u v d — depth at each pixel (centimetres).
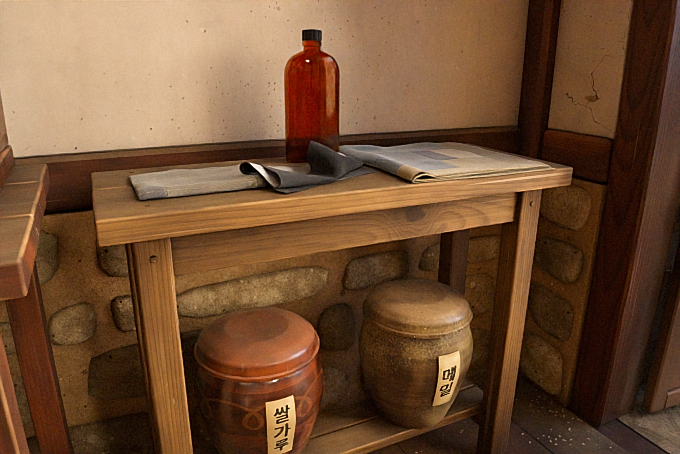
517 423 117.1
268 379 76.2
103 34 80.4
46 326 78.1
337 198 68.1
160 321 65.1
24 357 75.5
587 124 108.9
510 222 90.3
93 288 89.1
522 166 81.8
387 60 103.3
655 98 94.0
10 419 44.8
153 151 87.7
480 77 114.3
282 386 78.2
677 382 118.2
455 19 107.5
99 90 82.3
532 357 127.5
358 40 99.4
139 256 61.7
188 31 85.8
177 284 95.6
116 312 90.7
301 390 80.1
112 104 83.8
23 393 87.2
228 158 93.2
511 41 115.4
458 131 114.5
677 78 93.7
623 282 105.1
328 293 110.7
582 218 110.7
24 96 77.9
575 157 111.0
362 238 76.4
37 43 76.7
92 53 80.4
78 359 91.2
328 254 108.1
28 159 79.8
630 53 97.2
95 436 94.6
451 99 112.5
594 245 110.1
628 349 111.2
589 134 108.8
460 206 83.0
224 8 87.2
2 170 61.8
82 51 79.7
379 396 96.7
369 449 94.3
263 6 89.9
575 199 111.3
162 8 83.0
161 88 86.4
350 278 110.5
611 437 111.9
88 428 94.3
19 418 48.2
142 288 63.0
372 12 99.1
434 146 101.0
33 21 75.7
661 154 97.5
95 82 81.8
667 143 97.5
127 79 83.7
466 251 108.3
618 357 110.3
